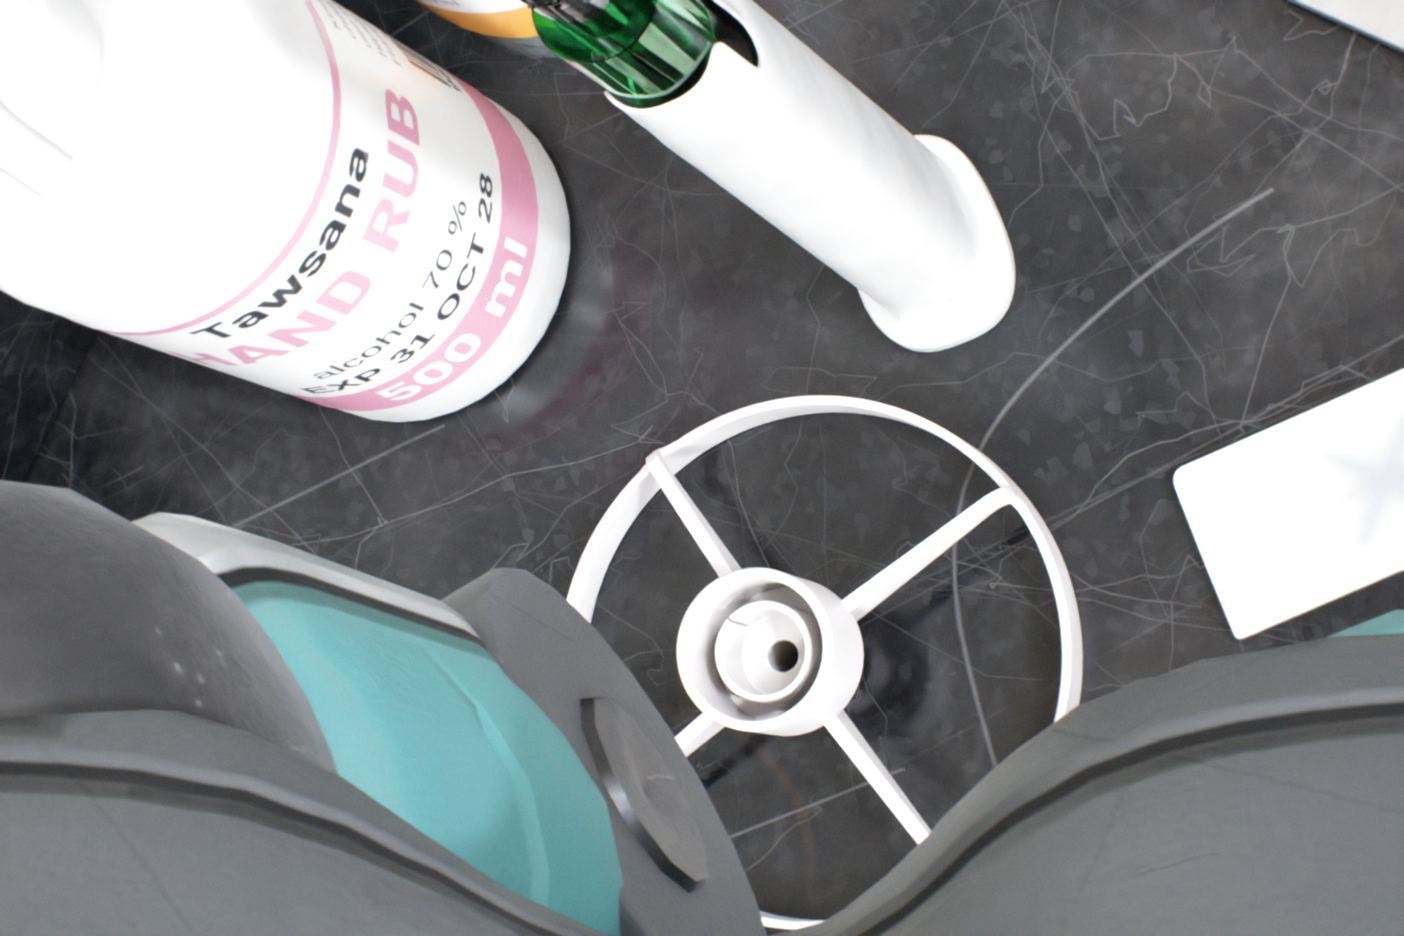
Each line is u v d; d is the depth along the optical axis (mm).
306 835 68
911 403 528
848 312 534
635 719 124
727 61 391
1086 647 510
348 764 89
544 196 543
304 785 71
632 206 553
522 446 554
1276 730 68
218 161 433
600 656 124
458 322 520
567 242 551
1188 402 510
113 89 428
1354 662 71
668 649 537
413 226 488
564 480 550
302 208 454
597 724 115
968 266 508
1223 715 70
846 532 529
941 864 71
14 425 578
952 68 534
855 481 529
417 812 90
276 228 451
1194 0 520
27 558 78
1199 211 514
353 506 565
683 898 115
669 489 520
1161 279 515
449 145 500
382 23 578
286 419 573
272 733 83
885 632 523
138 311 450
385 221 479
